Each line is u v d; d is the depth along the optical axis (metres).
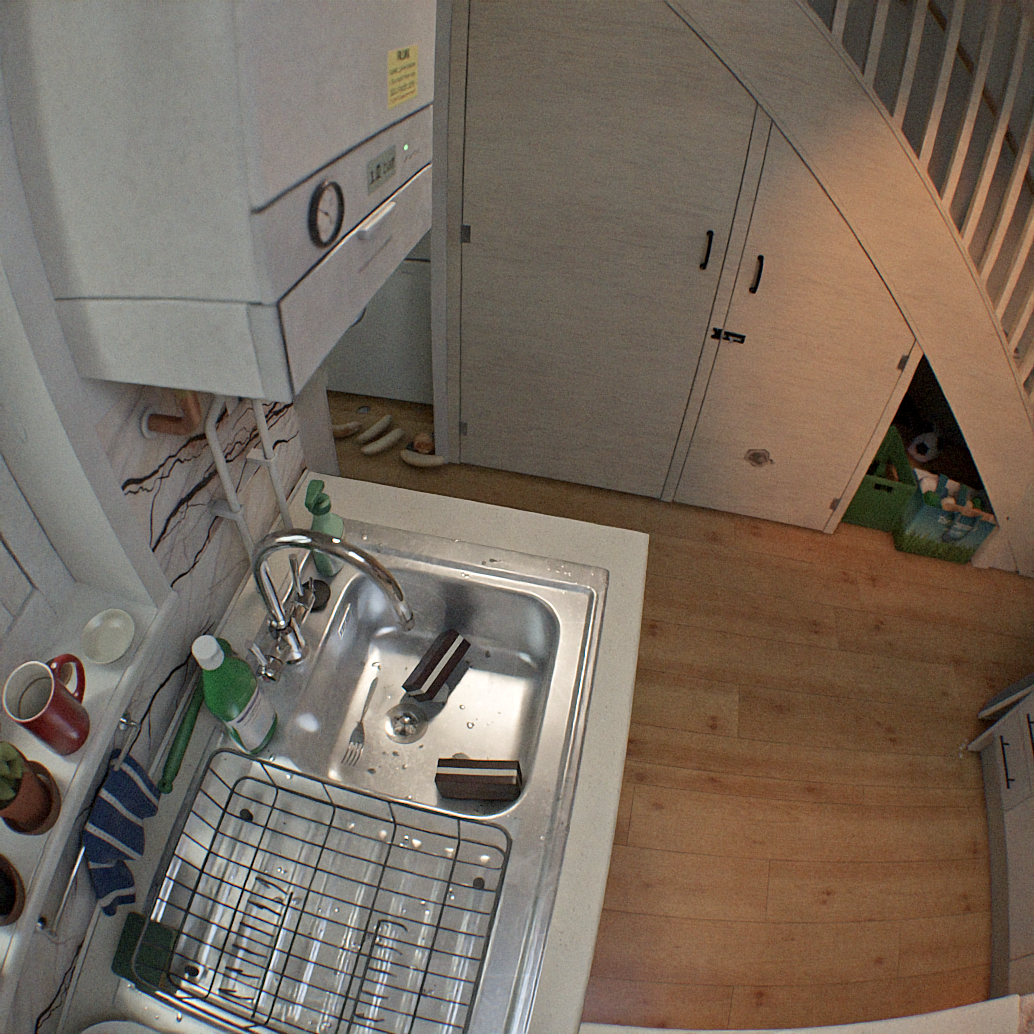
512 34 1.343
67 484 0.587
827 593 2.178
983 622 2.100
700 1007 1.238
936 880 1.423
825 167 1.423
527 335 2.047
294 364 0.488
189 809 0.616
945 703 1.857
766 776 1.702
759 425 2.103
